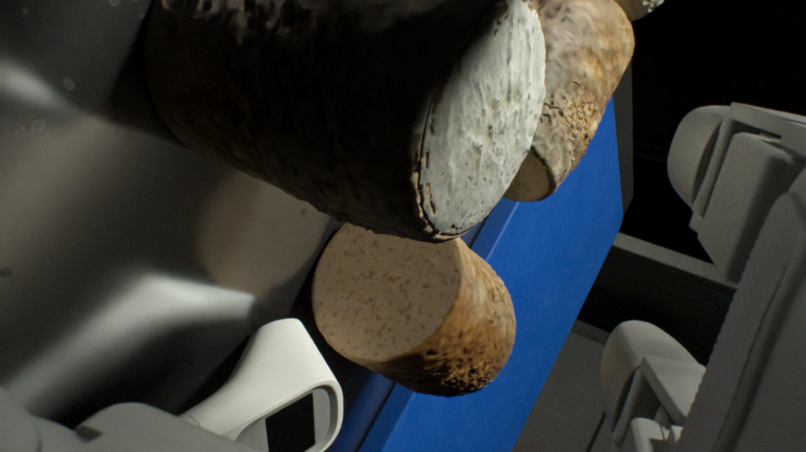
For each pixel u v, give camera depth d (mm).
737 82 2758
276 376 219
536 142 272
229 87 159
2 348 172
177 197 203
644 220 3848
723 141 125
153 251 202
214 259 225
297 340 238
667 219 3338
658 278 1583
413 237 158
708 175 128
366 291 258
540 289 508
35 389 184
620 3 333
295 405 217
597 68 293
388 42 138
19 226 165
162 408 228
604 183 562
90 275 187
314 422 228
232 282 237
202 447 52
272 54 150
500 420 538
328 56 144
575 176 486
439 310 242
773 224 59
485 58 145
